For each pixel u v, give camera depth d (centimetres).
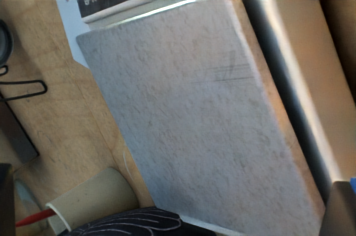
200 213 40.4
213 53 29.6
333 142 29.5
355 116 30.8
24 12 66.4
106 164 69.9
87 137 70.6
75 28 57.0
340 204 6.4
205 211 39.6
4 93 91.2
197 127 34.7
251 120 29.8
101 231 51.1
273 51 28.5
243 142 31.5
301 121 29.4
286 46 27.9
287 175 29.7
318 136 29.1
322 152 29.4
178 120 36.2
